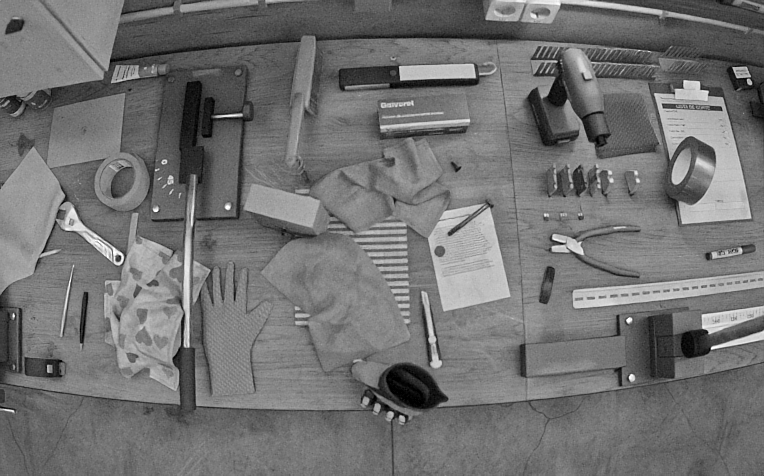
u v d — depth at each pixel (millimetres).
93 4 682
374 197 972
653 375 876
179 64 1044
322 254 950
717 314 876
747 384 1743
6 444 1670
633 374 890
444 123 956
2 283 912
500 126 1012
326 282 911
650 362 893
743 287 932
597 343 880
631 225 969
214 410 1738
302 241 932
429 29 1059
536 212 973
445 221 967
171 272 935
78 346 910
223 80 1012
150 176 987
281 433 1724
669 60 1055
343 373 908
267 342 919
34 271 942
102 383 895
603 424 1726
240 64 1042
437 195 966
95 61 722
